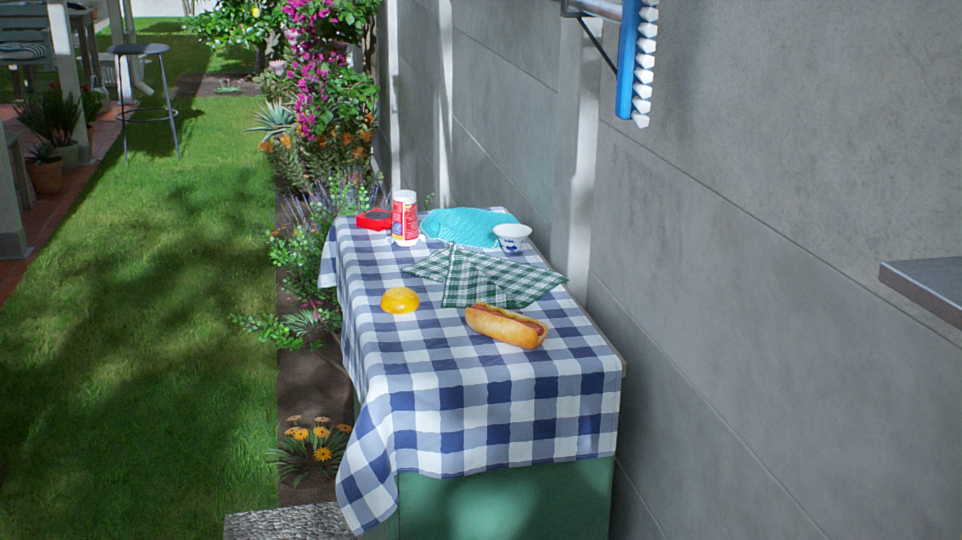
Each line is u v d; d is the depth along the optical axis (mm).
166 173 5753
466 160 2971
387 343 1502
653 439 1530
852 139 935
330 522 2495
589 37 1515
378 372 1400
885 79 877
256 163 6010
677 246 1383
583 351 1486
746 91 1142
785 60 1049
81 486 2635
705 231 1286
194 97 8001
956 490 821
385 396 1375
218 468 2729
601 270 1735
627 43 1270
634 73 1285
